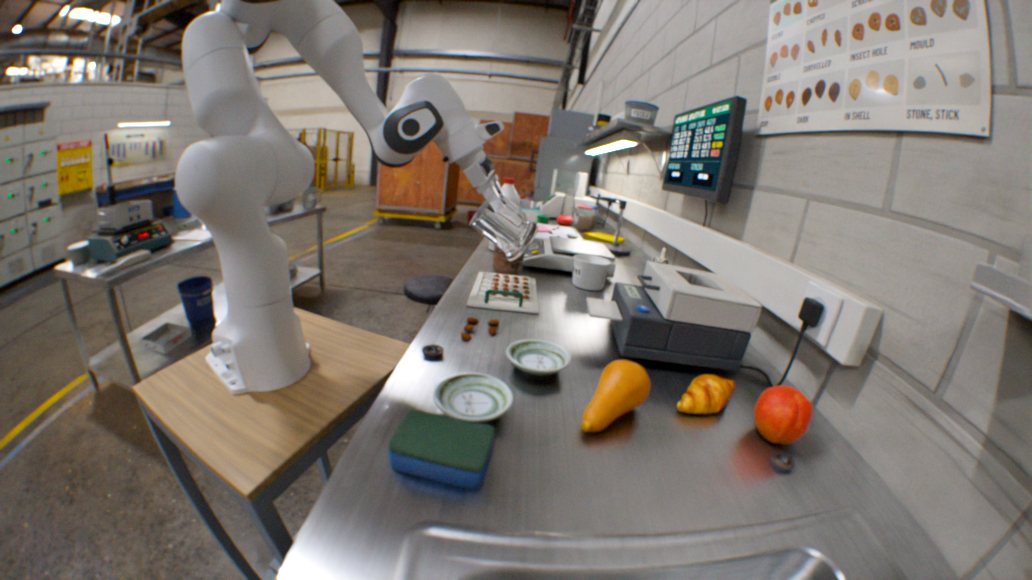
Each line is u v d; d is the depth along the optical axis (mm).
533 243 1215
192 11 7183
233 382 457
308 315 730
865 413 411
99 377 1135
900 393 352
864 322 407
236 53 328
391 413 396
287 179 436
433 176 5595
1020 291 127
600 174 2867
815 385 537
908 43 284
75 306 1591
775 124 682
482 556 249
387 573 218
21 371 739
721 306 558
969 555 164
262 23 371
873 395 403
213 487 963
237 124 377
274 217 2061
